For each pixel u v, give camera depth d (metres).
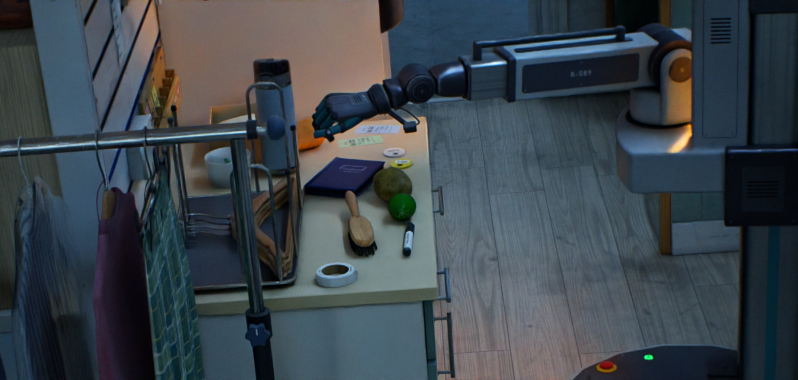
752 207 3.726
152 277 2.887
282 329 3.458
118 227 3.030
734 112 3.664
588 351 5.040
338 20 4.125
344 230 3.668
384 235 3.627
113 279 2.958
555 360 5.011
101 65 3.383
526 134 6.547
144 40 3.931
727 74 3.630
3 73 3.256
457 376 4.981
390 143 4.074
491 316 5.285
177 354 3.031
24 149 2.951
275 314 3.443
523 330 5.188
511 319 5.256
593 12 6.717
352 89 4.201
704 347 4.464
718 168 3.717
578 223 5.813
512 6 7.920
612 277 5.441
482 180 6.203
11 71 3.254
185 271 3.247
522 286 5.443
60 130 3.282
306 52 4.163
